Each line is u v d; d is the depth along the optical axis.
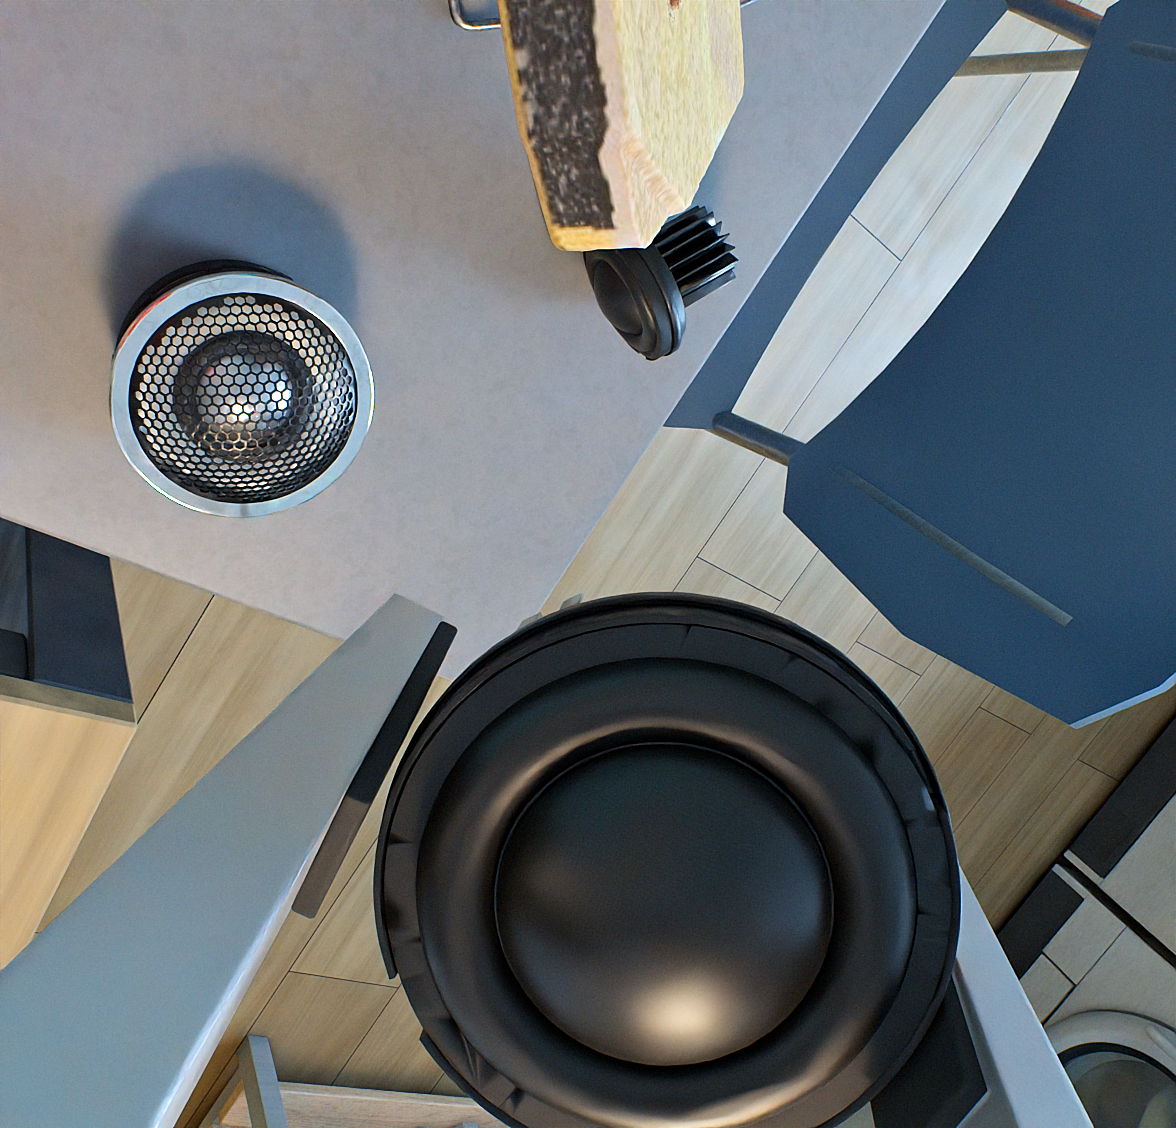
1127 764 2.186
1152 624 0.551
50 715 0.402
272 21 0.314
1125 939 2.067
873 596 0.639
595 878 0.084
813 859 0.088
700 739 0.087
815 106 0.399
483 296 0.379
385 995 1.601
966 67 1.138
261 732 0.079
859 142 0.743
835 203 0.753
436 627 0.107
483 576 0.433
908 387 0.694
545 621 0.093
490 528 0.424
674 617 0.088
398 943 0.093
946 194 1.358
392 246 0.358
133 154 0.315
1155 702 2.122
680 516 1.418
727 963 0.084
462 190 0.359
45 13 0.291
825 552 0.670
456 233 0.365
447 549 0.420
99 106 0.306
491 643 0.450
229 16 0.309
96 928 0.058
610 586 1.423
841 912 0.089
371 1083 1.678
